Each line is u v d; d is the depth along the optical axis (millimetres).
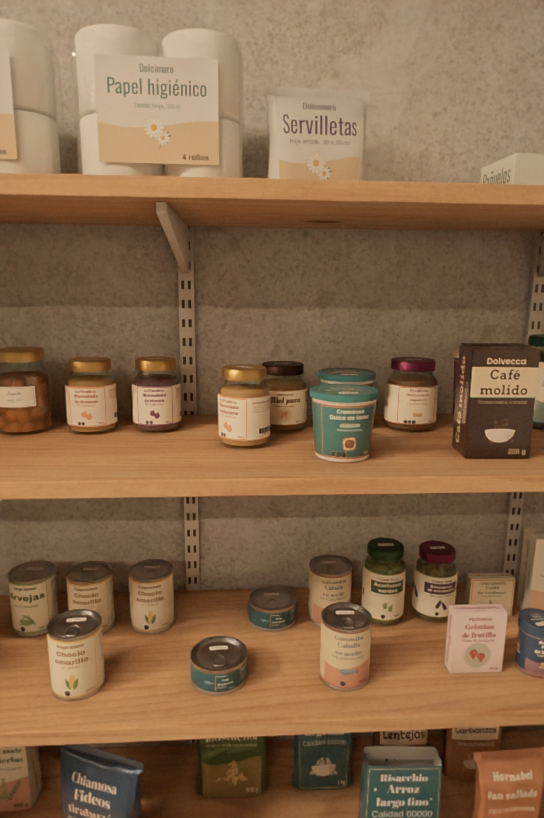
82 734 764
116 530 1085
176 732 773
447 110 966
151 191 627
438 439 890
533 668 872
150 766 1126
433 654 925
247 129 952
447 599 998
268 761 1141
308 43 931
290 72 938
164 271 991
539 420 940
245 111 946
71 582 947
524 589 1038
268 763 1136
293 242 995
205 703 813
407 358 947
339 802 1053
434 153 979
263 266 1000
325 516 1107
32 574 971
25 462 758
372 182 640
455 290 1031
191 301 994
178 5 907
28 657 907
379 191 642
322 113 782
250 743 1045
